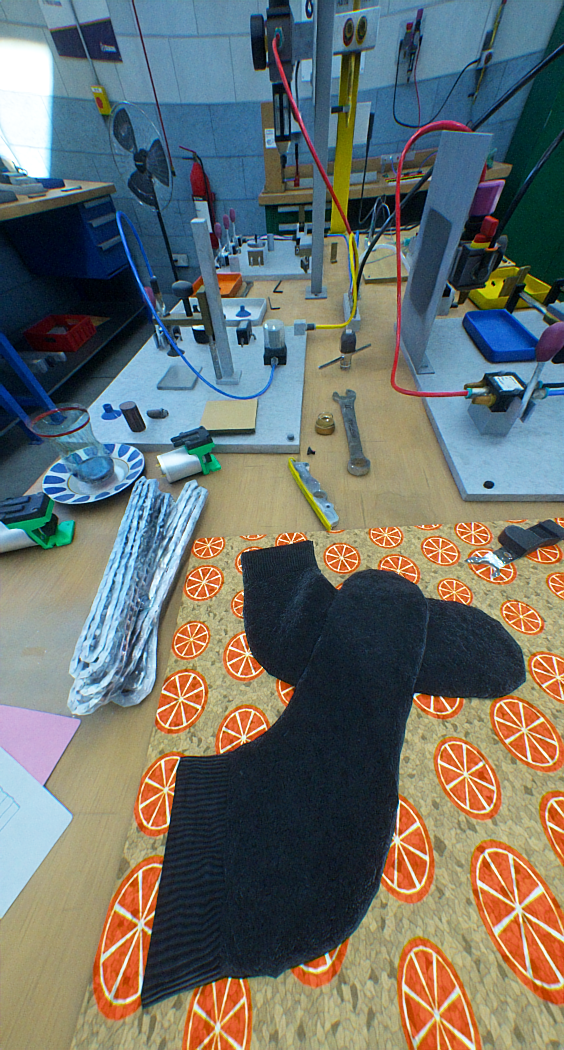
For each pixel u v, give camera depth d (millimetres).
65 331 2600
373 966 169
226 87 2473
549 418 439
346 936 170
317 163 599
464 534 329
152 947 169
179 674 251
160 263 3163
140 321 3416
